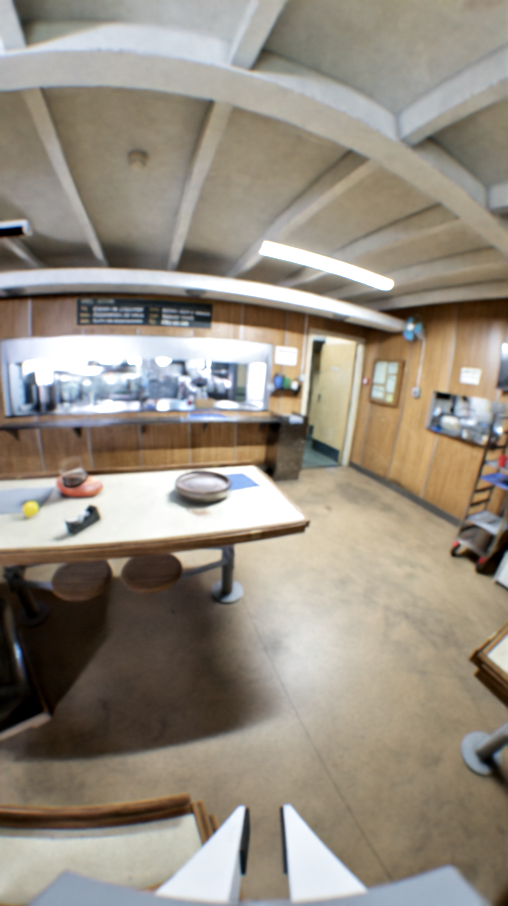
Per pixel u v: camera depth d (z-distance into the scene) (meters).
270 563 2.025
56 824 0.187
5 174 0.724
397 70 0.346
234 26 0.269
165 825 0.232
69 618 1.329
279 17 0.236
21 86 0.249
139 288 2.081
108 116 0.573
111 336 2.675
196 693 1.046
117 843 0.188
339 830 0.500
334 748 0.813
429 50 0.244
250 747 0.826
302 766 0.749
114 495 1.326
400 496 3.327
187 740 0.832
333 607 1.616
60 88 0.384
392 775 0.671
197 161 0.798
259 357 3.353
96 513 1.068
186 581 1.775
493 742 0.610
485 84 0.245
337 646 1.333
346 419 4.198
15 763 0.554
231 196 1.229
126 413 2.991
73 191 0.887
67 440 2.840
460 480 2.559
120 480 1.507
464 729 0.787
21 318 2.246
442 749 0.728
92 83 0.316
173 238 1.773
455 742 0.742
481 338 2.173
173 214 1.418
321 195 1.011
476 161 0.615
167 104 0.563
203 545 1.069
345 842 0.455
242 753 0.800
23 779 0.511
